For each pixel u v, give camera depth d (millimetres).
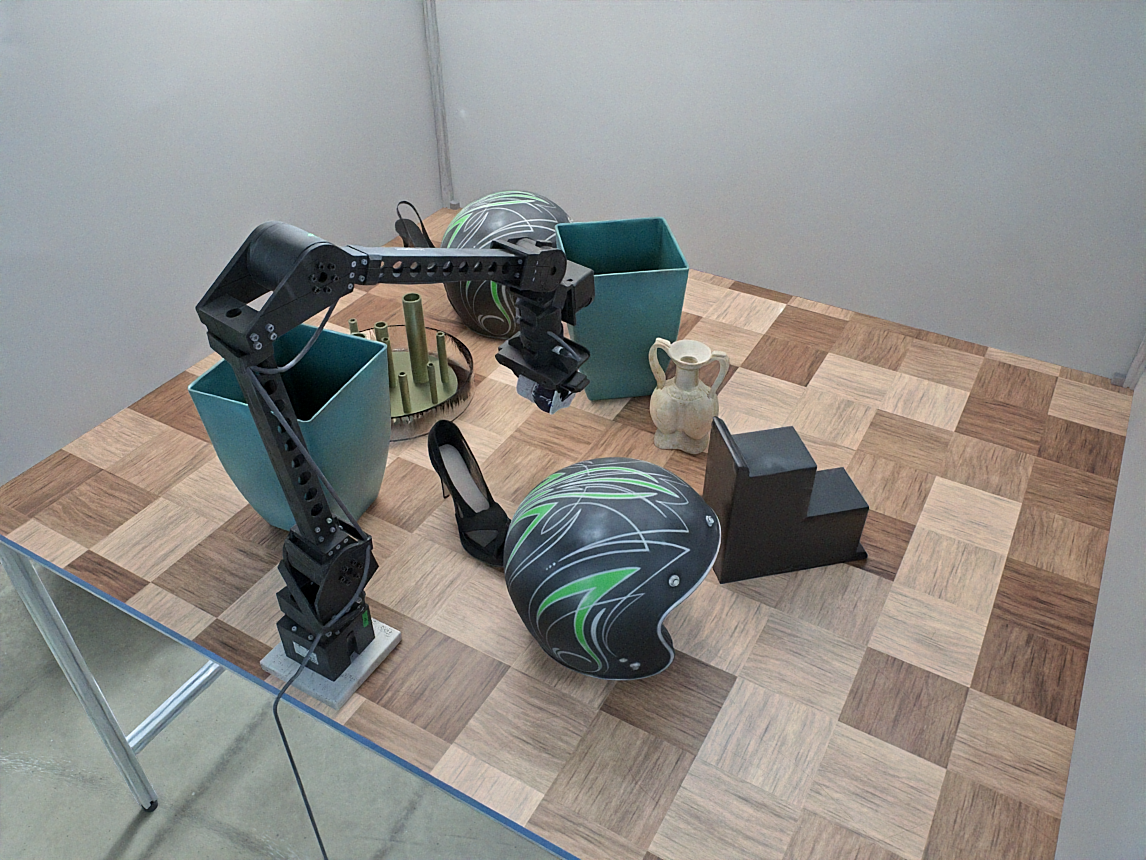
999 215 1682
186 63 1560
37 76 1352
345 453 1298
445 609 1304
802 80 1725
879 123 1698
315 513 1112
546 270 1227
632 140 1973
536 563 1108
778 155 1829
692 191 1969
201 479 1519
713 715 1169
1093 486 1509
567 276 1308
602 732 1150
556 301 1268
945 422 1640
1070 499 1484
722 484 1266
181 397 1696
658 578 1081
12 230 1391
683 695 1193
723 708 1178
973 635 1270
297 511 1078
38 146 1385
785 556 1332
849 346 1831
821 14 1645
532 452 1574
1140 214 1567
